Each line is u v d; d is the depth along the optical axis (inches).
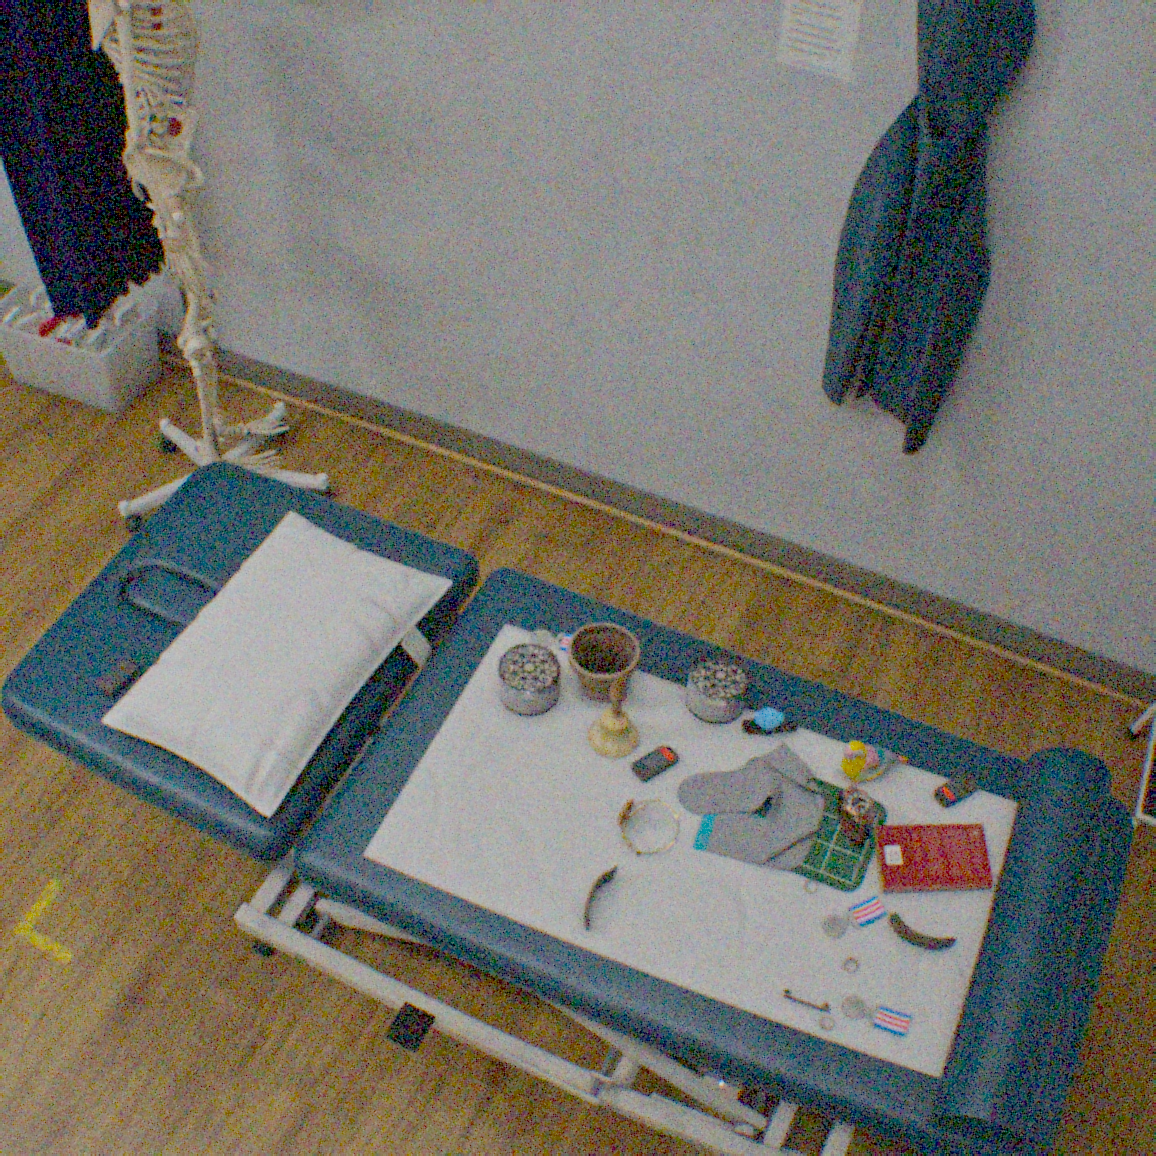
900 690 116.99
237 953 98.30
